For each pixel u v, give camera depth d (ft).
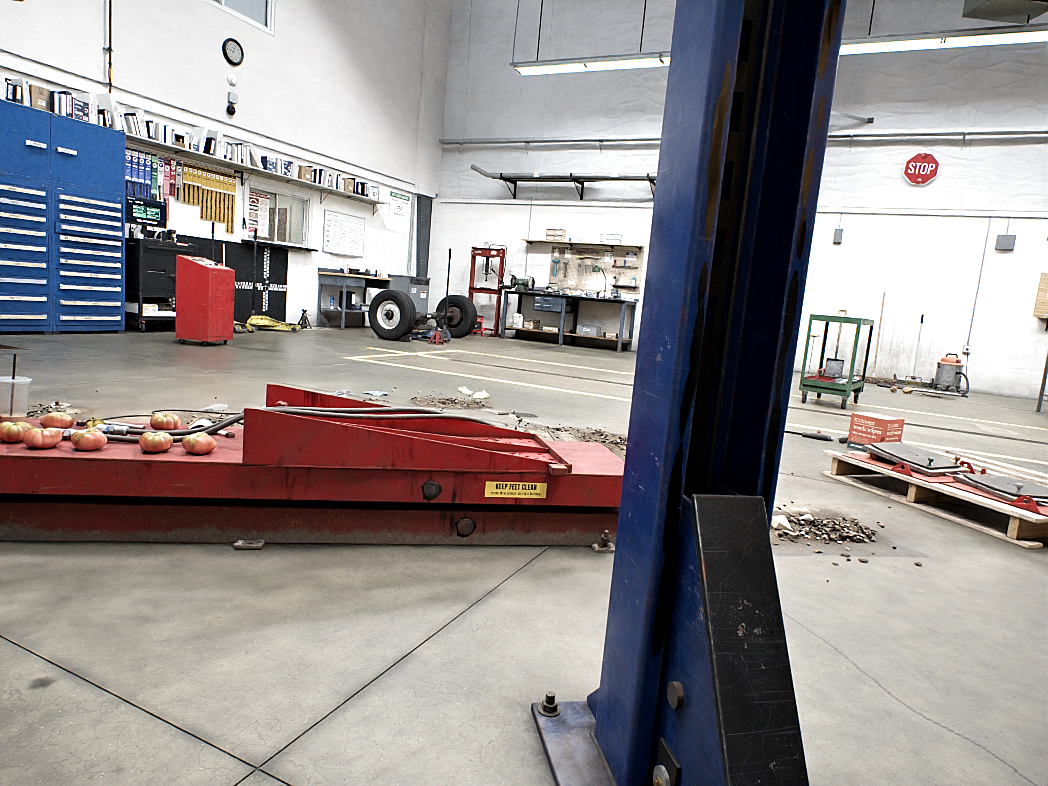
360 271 39.541
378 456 6.583
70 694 4.101
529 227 41.773
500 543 7.153
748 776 2.817
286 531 6.679
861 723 4.532
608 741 3.801
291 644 4.876
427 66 41.962
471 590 6.020
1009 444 17.174
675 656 3.362
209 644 4.781
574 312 40.664
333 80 35.375
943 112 32.496
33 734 3.733
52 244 21.972
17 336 21.046
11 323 21.212
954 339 32.638
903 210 33.090
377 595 5.762
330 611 5.411
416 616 5.456
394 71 39.706
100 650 4.589
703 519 3.208
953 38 27.576
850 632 5.861
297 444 6.381
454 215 44.094
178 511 6.443
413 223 43.346
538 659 4.972
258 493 6.471
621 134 39.339
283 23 31.940
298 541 6.718
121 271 24.179
